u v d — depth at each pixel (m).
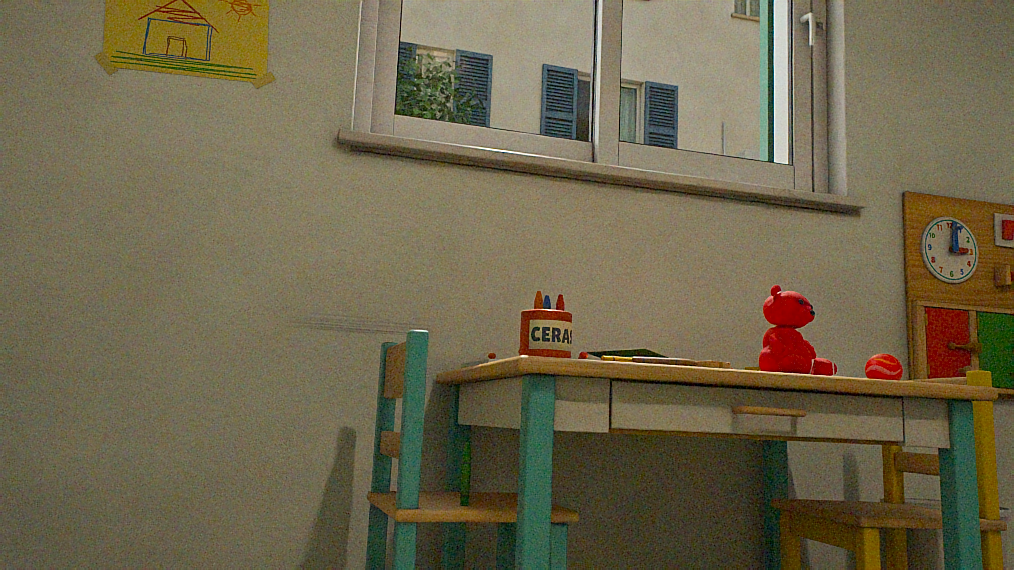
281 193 1.622
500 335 1.707
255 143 1.622
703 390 1.200
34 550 1.422
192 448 1.512
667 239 1.849
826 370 1.349
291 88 1.658
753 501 1.816
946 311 1.993
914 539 1.678
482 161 1.741
